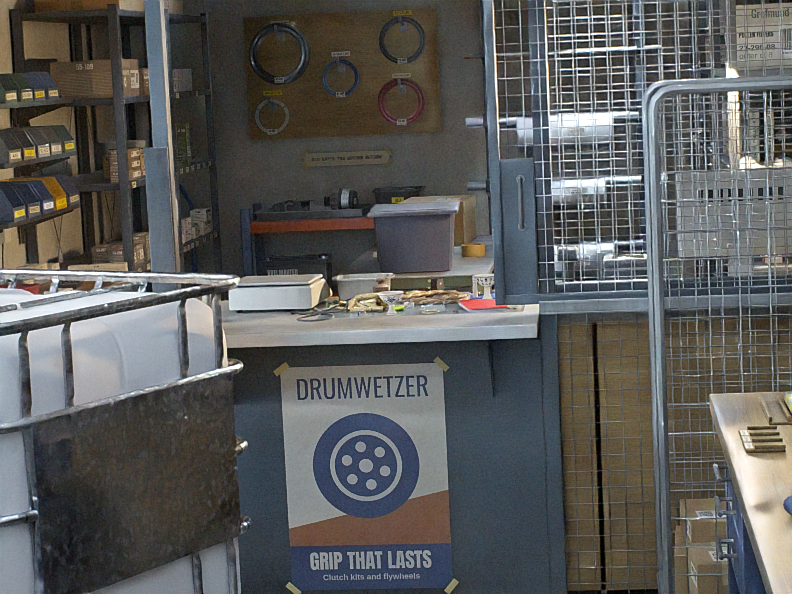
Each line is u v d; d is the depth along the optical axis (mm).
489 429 5903
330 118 10424
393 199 10092
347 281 6321
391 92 10372
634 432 5902
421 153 10444
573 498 5947
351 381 5927
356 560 5996
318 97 10416
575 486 5903
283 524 6008
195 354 4926
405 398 5916
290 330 5737
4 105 7162
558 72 10314
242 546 6030
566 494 5947
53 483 4439
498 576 5957
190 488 4863
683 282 5639
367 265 7967
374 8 10374
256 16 10445
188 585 4924
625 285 5797
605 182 10210
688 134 10283
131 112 10066
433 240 7570
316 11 10408
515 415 5889
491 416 5897
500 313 5890
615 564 5958
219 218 10604
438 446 5924
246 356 5954
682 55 10235
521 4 10290
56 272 5454
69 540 4489
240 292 6175
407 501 5955
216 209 10083
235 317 6101
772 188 5584
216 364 4986
